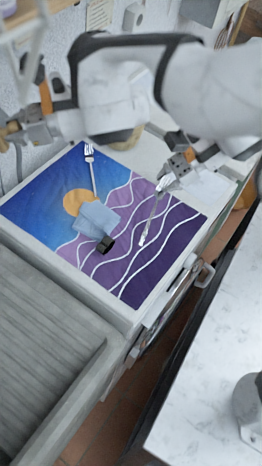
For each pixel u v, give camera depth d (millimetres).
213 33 2062
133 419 1641
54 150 1369
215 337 949
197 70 500
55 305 969
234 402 864
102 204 1142
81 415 963
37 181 1177
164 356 1805
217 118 493
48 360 945
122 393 1693
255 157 1350
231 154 825
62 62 1142
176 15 1590
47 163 1224
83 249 1065
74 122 770
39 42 440
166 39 539
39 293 981
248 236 1135
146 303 1002
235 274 1057
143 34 572
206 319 972
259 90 442
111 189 1198
